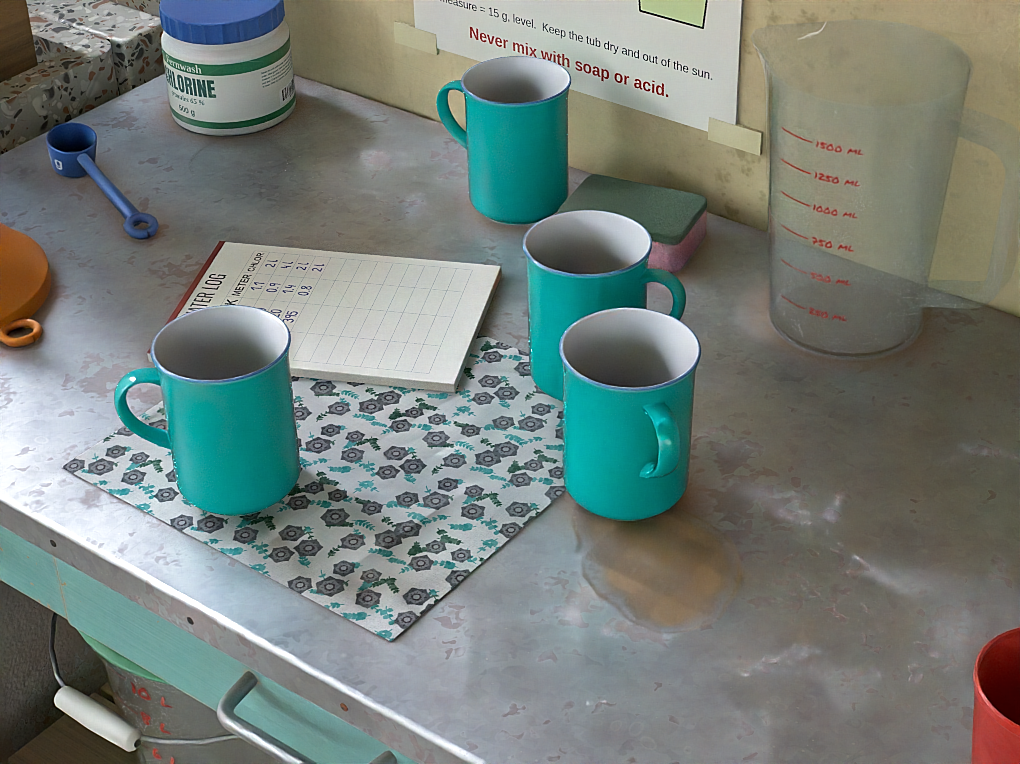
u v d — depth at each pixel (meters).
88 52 1.583
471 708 0.953
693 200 1.321
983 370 1.194
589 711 0.949
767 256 1.317
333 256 1.314
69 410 1.180
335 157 1.456
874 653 0.980
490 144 1.319
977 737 0.839
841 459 1.119
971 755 0.918
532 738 0.935
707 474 1.110
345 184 1.419
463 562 1.047
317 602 1.021
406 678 0.972
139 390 1.197
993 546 1.049
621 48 1.350
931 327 1.237
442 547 1.058
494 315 1.261
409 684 0.969
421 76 1.499
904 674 0.966
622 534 1.065
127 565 1.054
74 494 1.108
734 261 1.312
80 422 1.169
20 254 1.287
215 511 1.074
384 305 1.258
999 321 1.241
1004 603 1.009
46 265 1.304
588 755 0.924
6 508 1.109
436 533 1.068
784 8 1.251
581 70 1.384
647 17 1.322
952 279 1.272
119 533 1.077
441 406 1.172
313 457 1.131
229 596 1.029
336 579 1.037
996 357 1.206
